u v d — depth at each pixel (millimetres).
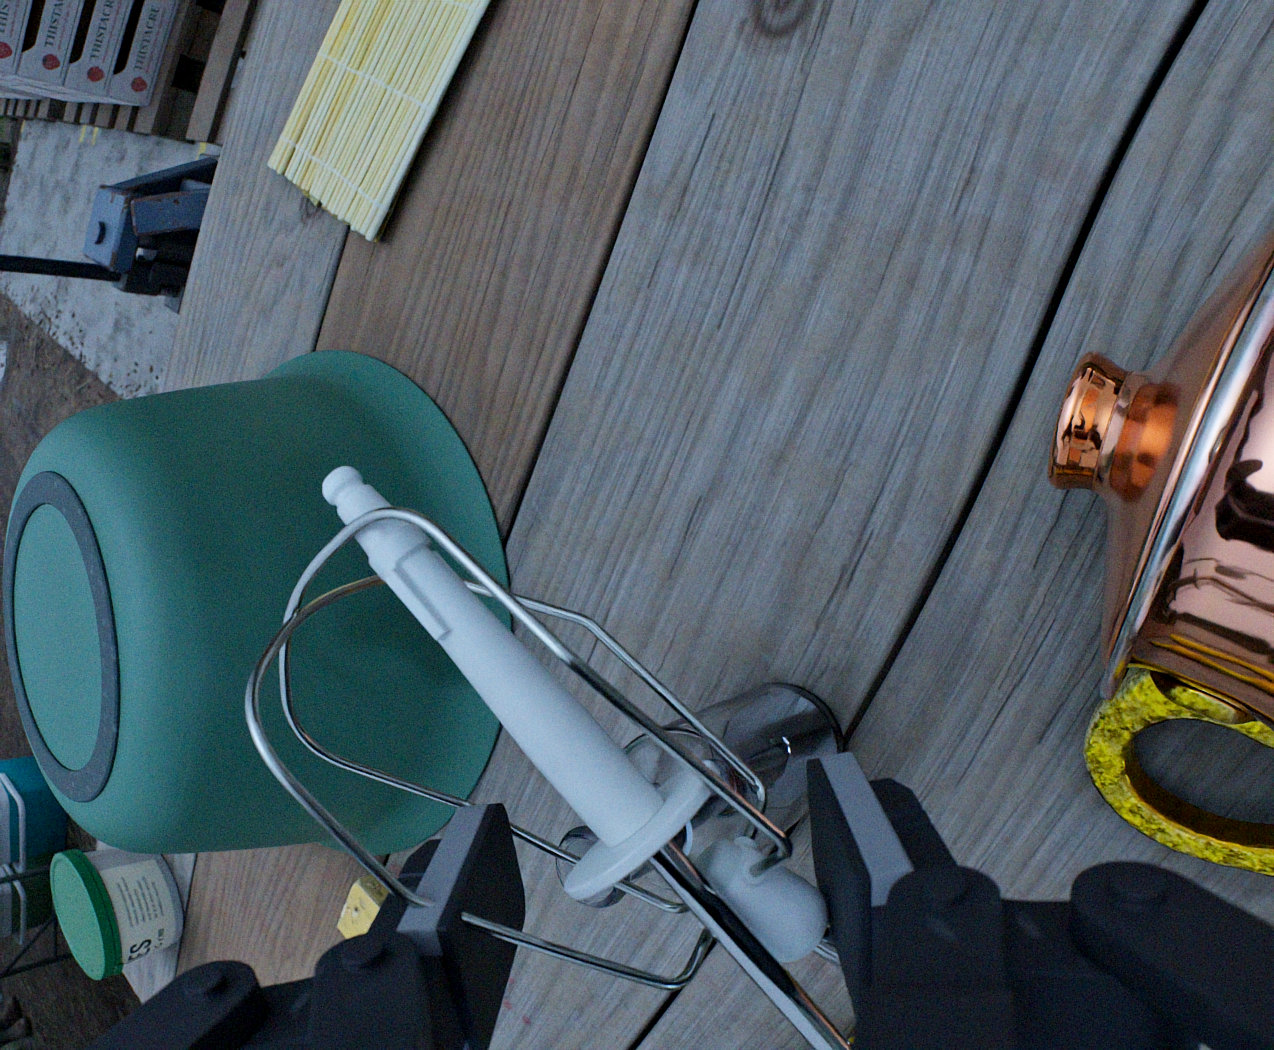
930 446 225
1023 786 209
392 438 354
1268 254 101
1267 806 164
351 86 382
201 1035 77
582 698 324
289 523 305
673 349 284
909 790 102
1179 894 58
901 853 82
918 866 84
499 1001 107
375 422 358
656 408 291
